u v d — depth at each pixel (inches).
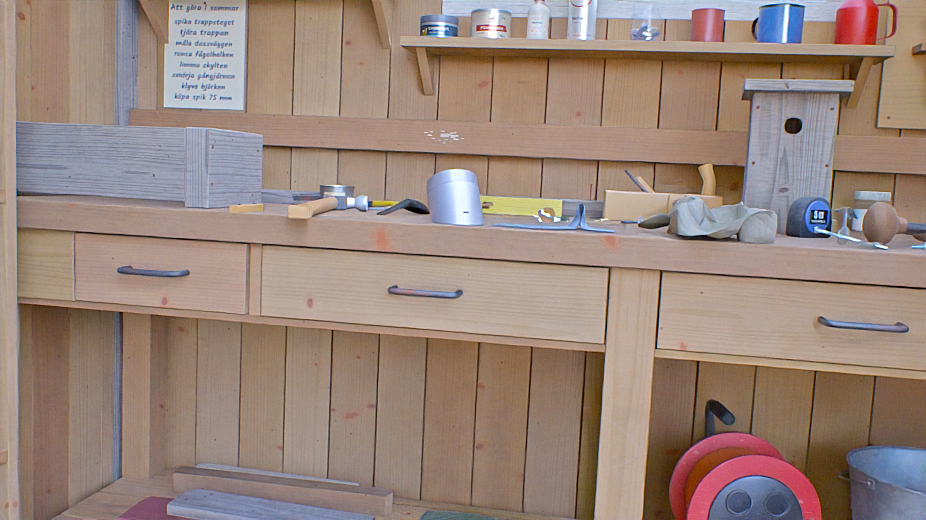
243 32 75.77
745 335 46.69
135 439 76.19
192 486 73.32
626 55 67.83
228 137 55.27
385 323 50.47
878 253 44.25
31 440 67.66
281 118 74.12
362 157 74.97
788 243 47.21
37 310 67.36
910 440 68.70
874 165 65.56
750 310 46.51
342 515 66.22
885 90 66.06
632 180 66.09
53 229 53.13
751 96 59.32
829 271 44.78
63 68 68.51
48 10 66.29
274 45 75.49
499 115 72.36
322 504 71.44
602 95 71.40
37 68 65.50
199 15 76.39
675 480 63.77
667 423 72.19
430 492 76.74
